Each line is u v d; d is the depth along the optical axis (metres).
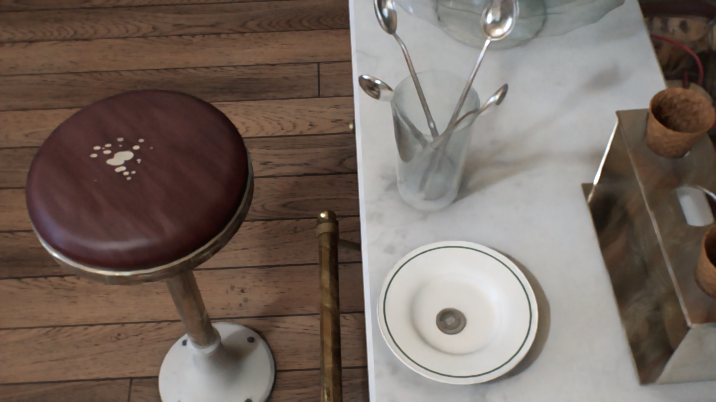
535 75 0.852
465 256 0.707
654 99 0.648
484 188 0.770
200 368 1.719
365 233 0.745
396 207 0.760
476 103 0.832
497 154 0.793
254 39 2.433
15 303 1.940
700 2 1.282
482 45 0.879
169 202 1.147
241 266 1.985
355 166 2.152
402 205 0.761
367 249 0.734
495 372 0.645
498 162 0.788
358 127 0.819
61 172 1.182
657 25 1.242
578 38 0.881
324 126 2.234
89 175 1.176
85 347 1.871
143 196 1.153
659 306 0.693
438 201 0.763
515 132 0.809
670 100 0.658
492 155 0.793
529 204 0.759
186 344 1.844
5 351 1.870
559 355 0.672
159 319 1.907
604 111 0.822
